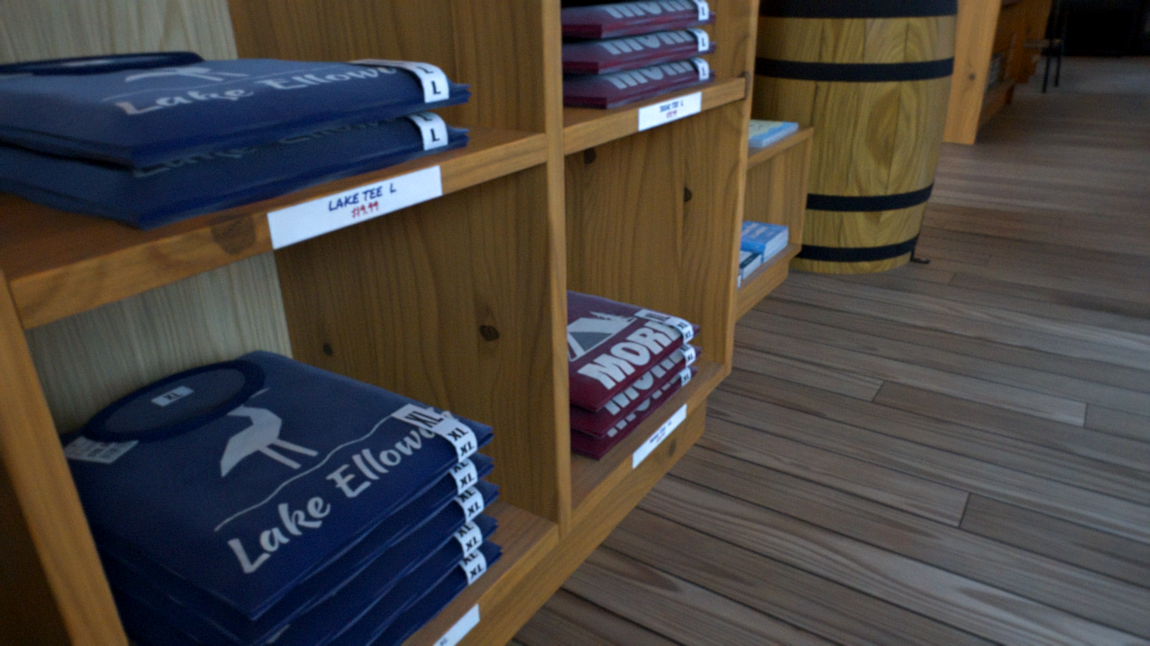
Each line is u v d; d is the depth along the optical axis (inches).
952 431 43.49
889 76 59.25
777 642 29.95
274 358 29.38
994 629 30.35
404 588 23.62
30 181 16.33
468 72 24.13
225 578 19.10
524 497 29.77
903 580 32.89
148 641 22.43
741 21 34.27
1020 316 57.78
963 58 112.35
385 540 22.33
